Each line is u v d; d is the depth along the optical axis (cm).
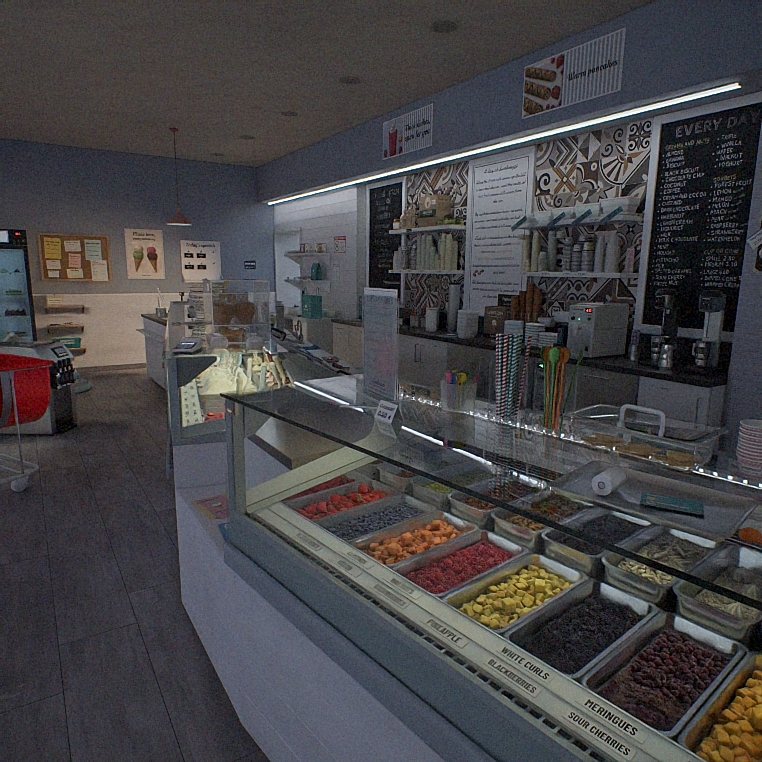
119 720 195.1
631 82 368.3
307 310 764.4
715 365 363.9
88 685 211.3
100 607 260.0
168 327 653.9
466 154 526.5
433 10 367.2
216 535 198.9
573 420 137.2
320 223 819.5
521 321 488.9
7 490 394.9
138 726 192.7
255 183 935.6
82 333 836.0
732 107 357.6
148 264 868.2
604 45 381.6
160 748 183.9
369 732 127.2
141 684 212.2
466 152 525.8
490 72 472.5
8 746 184.0
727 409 345.9
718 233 373.2
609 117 398.9
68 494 389.3
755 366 330.5
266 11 371.6
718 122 366.8
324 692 140.7
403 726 117.2
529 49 429.1
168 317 728.6
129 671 218.9
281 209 932.9
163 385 709.5
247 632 172.5
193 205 889.5
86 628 244.7
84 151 799.4
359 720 129.8
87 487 402.1
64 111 615.2
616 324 423.1
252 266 956.1
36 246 787.9
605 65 382.3
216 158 864.2
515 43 418.2
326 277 819.2
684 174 388.3
